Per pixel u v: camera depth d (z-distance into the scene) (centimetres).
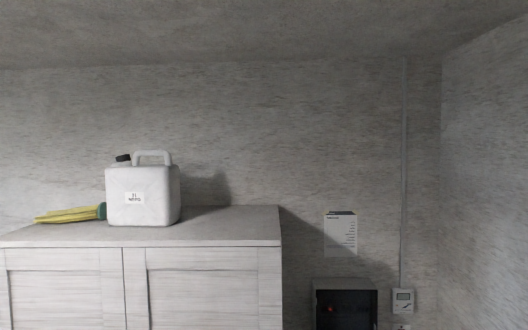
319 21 85.1
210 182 130.8
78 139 132.1
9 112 132.7
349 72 124.5
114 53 111.3
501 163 92.0
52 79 130.7
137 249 86.3
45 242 87.5
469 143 106.7
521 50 83.9
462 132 110.5
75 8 73.5
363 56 122.9
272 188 129.7
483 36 98.6
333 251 130.5
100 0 69.7
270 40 100.5
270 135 128.1
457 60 112.5
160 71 128.2
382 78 124.1
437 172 125.9
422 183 126.6
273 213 114.1
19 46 100.9
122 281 87.3
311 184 128.8
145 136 130.6
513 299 88.5
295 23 86.2
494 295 96.1
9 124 133.1
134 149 131.3
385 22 86.9
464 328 111.6
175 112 129.2
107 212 100.8
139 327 88.1
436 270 129.1
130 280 87.1
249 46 106.5
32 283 89.5
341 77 124.8
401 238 127.5
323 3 73.8
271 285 85.3
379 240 129.3
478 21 87.5
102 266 87.2
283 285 132.8
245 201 130.7
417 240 128.5
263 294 85.6
